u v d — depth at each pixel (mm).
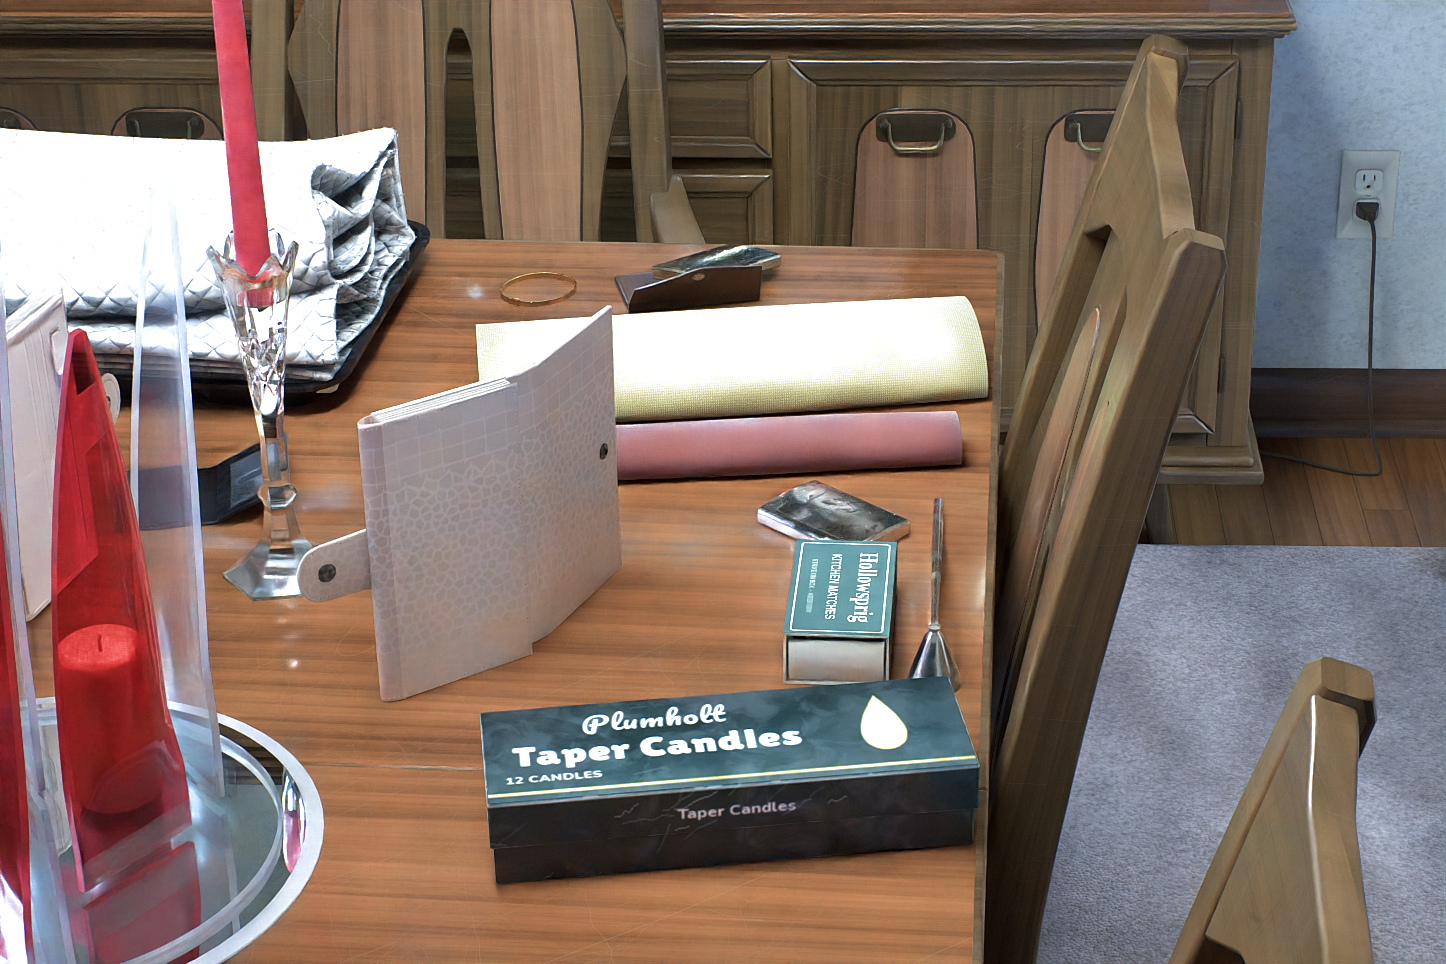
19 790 1530
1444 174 3621
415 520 1781
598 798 1632
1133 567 3456
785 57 3166
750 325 2195
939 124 3173
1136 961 2788
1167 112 1918
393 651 1810
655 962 1587
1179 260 1656
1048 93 3153
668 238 2812
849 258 2421
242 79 1804
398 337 2301
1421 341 3726
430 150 2936
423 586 1803
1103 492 1715
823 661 1827
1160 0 3124
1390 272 3685
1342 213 3646
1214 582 3421
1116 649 3292
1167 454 3337
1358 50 3555
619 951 1596
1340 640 3301
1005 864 1822
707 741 1677
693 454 2065
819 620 1832
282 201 2153
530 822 1634
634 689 1833
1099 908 2864
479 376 2148
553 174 2928
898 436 2075
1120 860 2934
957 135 3179
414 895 1645
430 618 1816
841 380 2158
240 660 1873
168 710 1653
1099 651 1757
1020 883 1827
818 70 3150
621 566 1971
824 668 1830
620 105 3187
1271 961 1200
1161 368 1682
